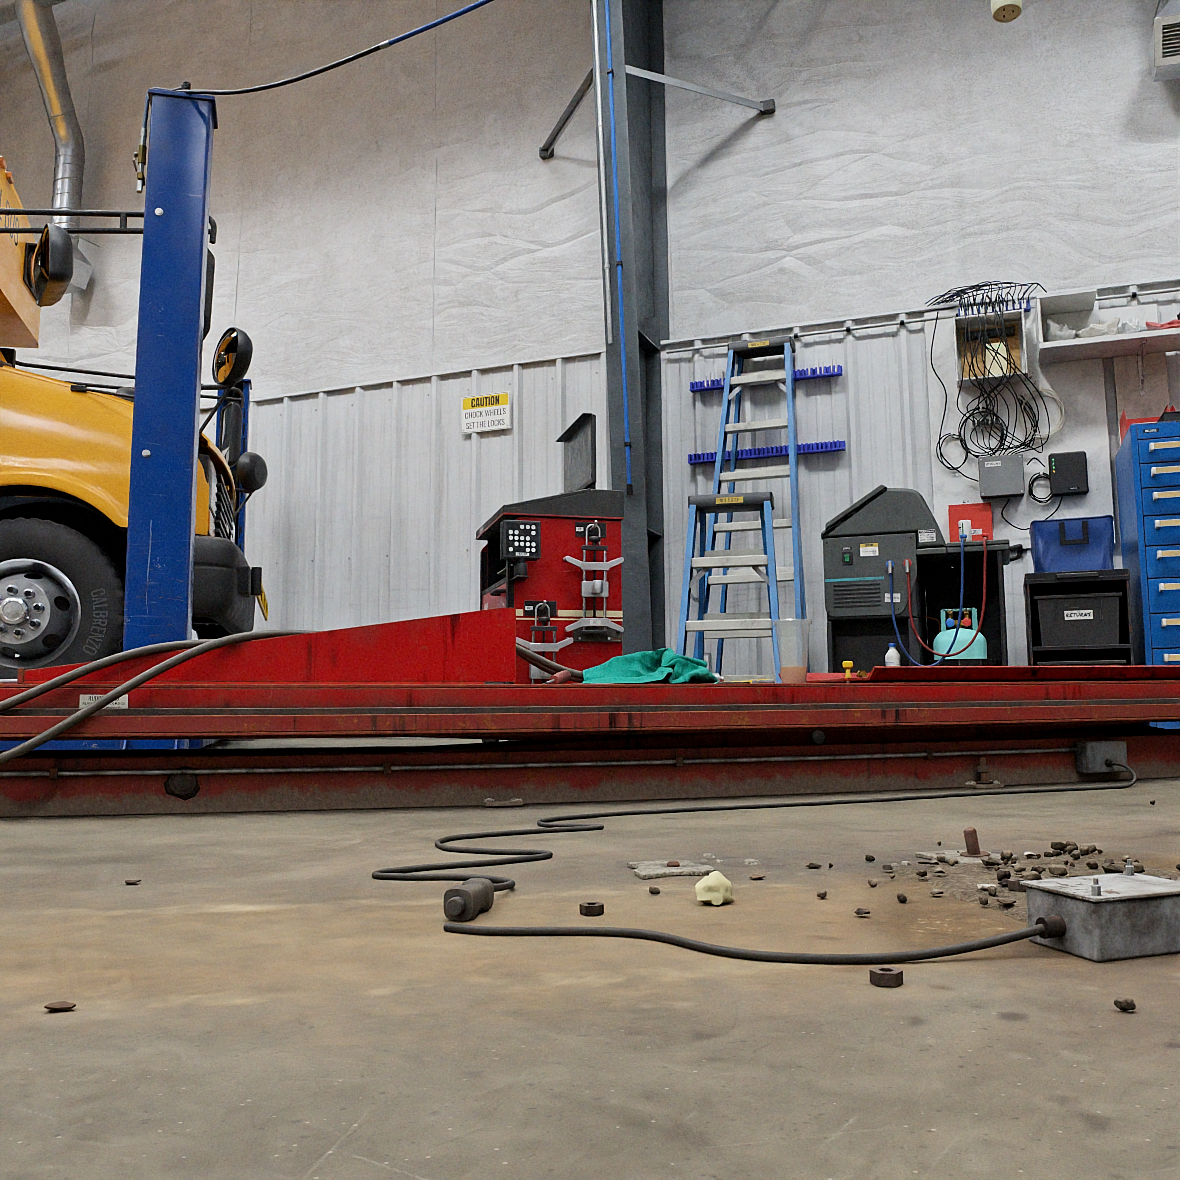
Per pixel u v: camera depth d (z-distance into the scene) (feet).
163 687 6.840
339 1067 2.037
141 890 4.005
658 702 7.754
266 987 2.624
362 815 6.801
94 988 2.593
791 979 2.677
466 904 3.444
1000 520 18.624
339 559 23.790
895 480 19.504
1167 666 9.036
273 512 24.587
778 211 21.425
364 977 2.728
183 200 11.748
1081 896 2.812
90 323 28.221
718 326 21.719
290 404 24.694
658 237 22.256
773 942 3.099
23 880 4.205
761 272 21.417
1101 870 4.159
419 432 23.351
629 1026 2.299
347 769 7.163
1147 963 2.742
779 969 2.781
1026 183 19.707
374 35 25.686
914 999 2.471
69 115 27.579
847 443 19.894
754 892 3.930
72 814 6.694
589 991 2.588
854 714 7.954
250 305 26.214
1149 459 15.706
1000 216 19.835
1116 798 7.319
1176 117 18.808
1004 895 3.675
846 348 20.001
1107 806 6.792
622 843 5.364
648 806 7.290
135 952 2.986
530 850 4.961
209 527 14.412
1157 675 9.092
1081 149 19.380
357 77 25.723
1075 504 18.193
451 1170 1.575
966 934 3.147
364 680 7.301
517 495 22.212
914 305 20.262
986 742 8.592
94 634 13.399
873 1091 1.883
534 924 3.393
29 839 5.513
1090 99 19.430
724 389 19.918
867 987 2.586
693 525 15.340
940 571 17.821
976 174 20.075
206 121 11.911
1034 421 18.492
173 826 6.164
